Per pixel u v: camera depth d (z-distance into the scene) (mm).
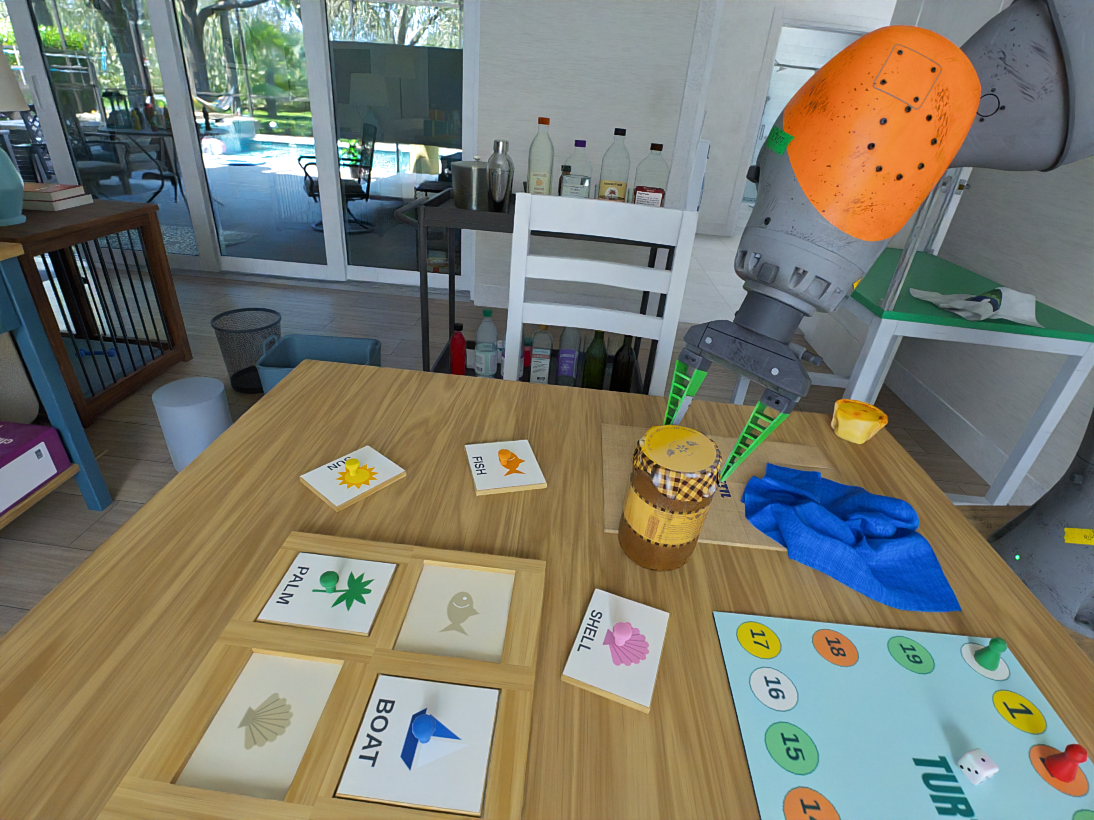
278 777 323
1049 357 1829
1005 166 438
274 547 493
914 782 349
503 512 562
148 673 377
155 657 388
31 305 1257
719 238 5840
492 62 2692
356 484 571
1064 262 1801
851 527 564
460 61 4588
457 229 5183
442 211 1558
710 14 2510
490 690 378
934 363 2430
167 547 481
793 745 367
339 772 323
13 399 1602
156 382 2206
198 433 1646
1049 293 1852
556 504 580
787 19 4979
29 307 1252
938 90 351
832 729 379
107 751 329
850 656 434
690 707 390
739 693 399
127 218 1968
